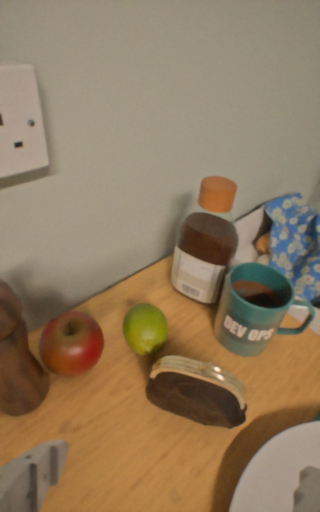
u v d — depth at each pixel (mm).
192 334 419
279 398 357
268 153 660
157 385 310
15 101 243
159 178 461
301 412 346
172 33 347
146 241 520
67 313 353
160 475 289
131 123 374
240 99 496
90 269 459
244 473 272
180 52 368
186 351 397
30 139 266
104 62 311
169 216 528
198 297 449
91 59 300
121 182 412
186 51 374
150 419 328
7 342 254
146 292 472
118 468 290
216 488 284
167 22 336
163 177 466
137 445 307
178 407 314
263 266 395
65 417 322
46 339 329
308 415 344
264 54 479
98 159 368
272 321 348
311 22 521
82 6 270
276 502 265
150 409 336
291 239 678
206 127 474
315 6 506
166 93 386
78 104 315
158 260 577
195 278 432
